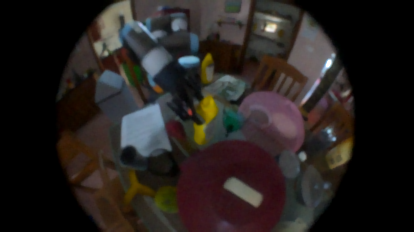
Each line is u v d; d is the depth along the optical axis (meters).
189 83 0.229
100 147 0.986
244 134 0.386
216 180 0.152
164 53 0.165
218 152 0.194
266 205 0.118
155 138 0.364
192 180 0.158
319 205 0.145
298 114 0.311
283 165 0.201
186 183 0.156
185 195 0.142
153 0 0.938
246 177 0.154
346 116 0.283
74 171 0.619
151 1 0.934
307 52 0.893
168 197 0.194
